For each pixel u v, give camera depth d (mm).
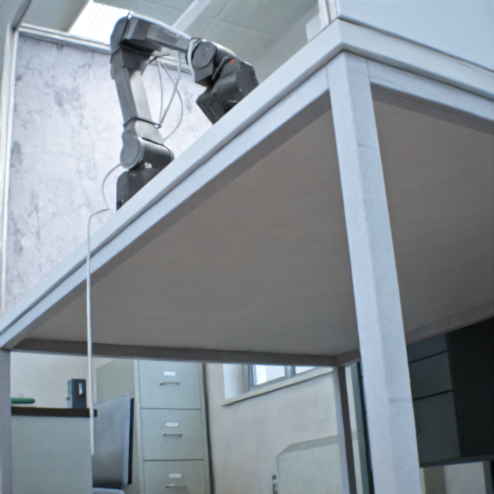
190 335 2110
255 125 993
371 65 869
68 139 2320
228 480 4578
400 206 1321
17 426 2749
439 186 1249
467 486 3009
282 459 3929
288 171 1153
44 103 2312
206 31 4499
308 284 1727
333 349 2445
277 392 4244
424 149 1113
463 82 939
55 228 2210
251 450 4400
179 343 2195
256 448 4359
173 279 1616
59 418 2844
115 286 1633
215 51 1345
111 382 4957
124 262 1489
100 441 3684
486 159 1160
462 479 3038
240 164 1040
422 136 1073
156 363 4754
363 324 774
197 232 1366
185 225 1329
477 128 985
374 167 819
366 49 858
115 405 3617
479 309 2058
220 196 1222
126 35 1518
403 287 1815
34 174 2225
